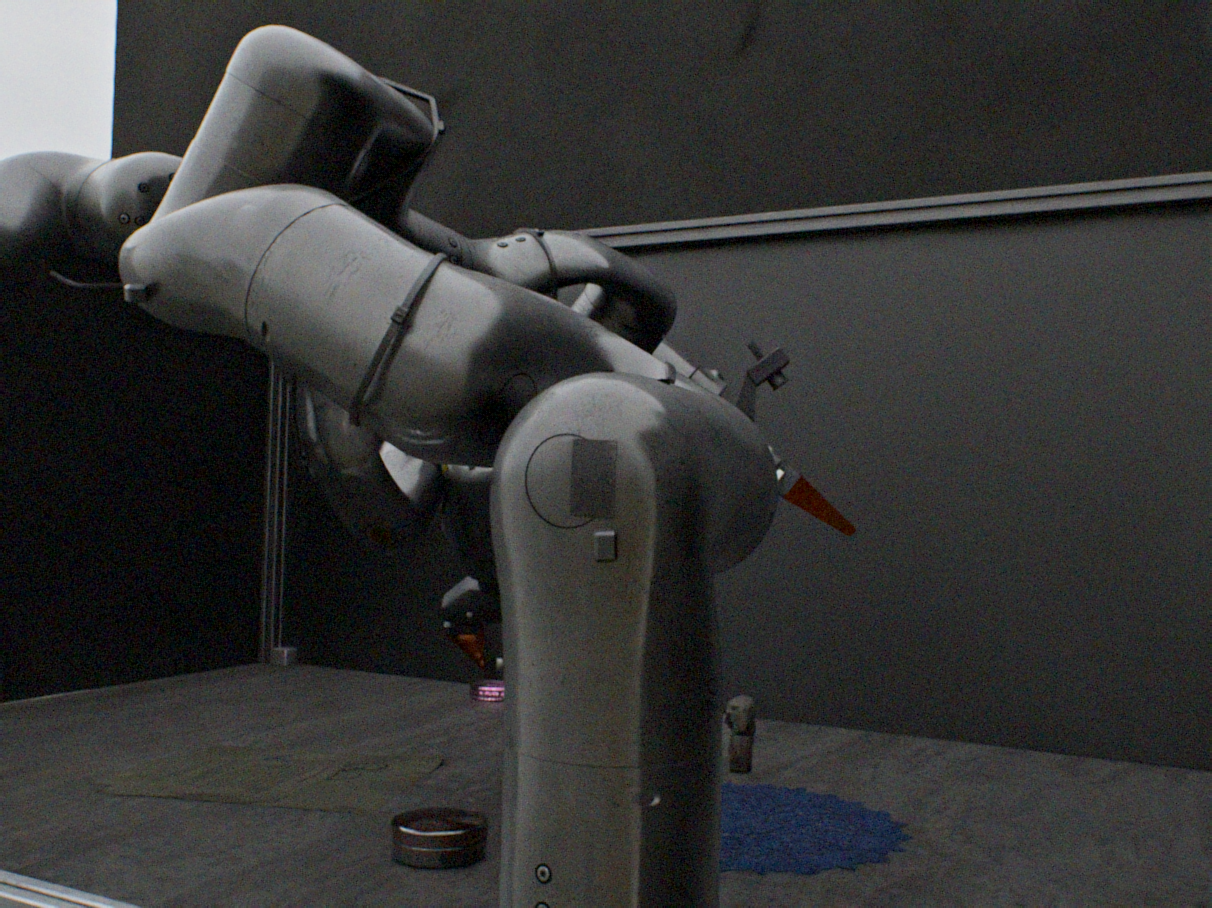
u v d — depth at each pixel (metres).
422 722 1.497
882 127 1.710
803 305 1.576
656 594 0.462
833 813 1.109
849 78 1.737
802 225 1.550
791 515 1.572
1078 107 1.585
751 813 1.106
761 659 1.583
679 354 1.002
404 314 0.505
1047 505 1.423
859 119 1.727
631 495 0.455
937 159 1.671
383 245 0.541
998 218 1.453
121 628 1.716
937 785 1.233
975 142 1.647
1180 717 1.347
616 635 0.462
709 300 1.640
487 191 2.033
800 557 1.564
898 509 1.506
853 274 1.546
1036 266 1.440
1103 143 1.568
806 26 1.771
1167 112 1.533
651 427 0.461
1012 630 1.436
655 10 1.893
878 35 1.719
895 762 1.336
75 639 1.647
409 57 2.125
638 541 0.458
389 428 0.527
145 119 2.444
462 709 1.592
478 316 0.516
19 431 1.568
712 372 1.045
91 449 1.668
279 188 0.563
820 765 1.312
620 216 1.908
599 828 0.461
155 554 1.770
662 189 1.874
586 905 0.461
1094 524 1.398
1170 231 1.372
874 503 1.521
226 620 1.898
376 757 1.289
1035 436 1.433
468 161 2.054
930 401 1.493
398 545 1.073
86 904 0.748
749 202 1.803
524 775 0.478
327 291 0.526
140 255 0.583
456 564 1.819
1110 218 1.403
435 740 1.392
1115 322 1.396
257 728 1.435
